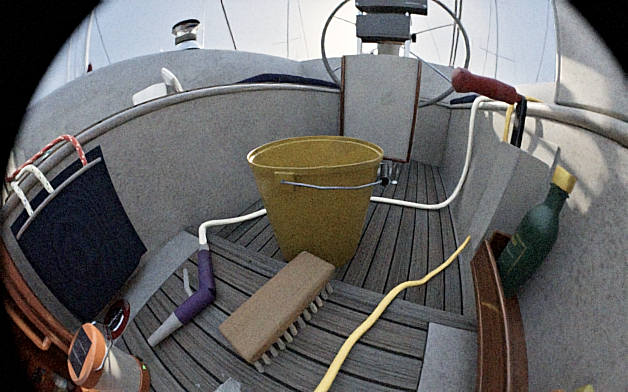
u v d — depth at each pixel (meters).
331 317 0.273
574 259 0.096
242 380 0.191
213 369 0.195
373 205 0.675
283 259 0.471
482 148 0.423
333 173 0.260
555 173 0.102
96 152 0.138
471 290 0.372
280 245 0.431
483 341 0.156
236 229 0.563
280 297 0.239
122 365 0.110
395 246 0.512
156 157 0.293
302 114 0.801
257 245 0.508
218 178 0.509
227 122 0.456
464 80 0.154
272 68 0.893
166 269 0.323
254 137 0.589
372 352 0.231
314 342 0.243
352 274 0.439
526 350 0.135
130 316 0.220
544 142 0.146
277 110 0.638
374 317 0.258
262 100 0.544
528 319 0.156
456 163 0.716
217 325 0.248
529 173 0.172
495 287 0.171
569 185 0.087
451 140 0.845
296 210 0.311
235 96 0.434
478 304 0.200
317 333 0.253
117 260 0.216
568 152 0.098
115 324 0.193
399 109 0.605
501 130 0.295
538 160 0.152
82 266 0.129
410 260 0.472
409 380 0.197
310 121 0.888
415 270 0.447
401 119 0.628
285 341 0.241
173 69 0.380
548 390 0.068
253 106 0.520
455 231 0.592
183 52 0.377
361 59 0.514
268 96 0.560
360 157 0.433
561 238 0.123
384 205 0.678
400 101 0.582
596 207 0.062
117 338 0.176
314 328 0.259
